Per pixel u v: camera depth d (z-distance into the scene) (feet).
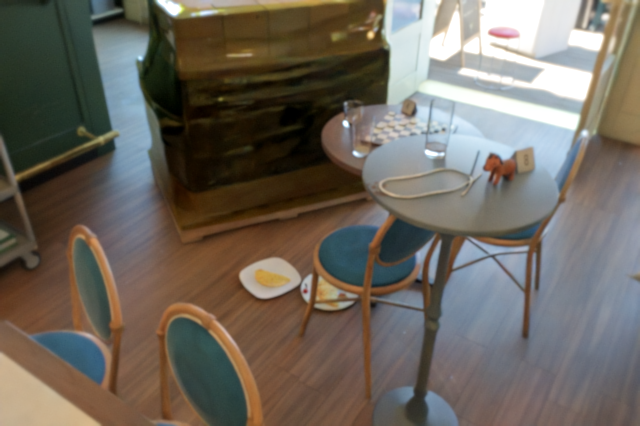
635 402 7.149
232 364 4.117
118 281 8.863
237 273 9.068
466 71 16.871
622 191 11.356
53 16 10.319
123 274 9.003
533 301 8.649
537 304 8.596
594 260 9.507
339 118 8.243
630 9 11.715
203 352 4.302
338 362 7.593
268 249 9.598
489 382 7.364
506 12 17.904
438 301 5.648
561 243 9.883
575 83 16.204
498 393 7.223
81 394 4.185
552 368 7.576
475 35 17.593
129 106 14.361
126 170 11.706
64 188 11.088
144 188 11.140
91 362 5.519
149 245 9.634
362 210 10.630
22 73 10.174
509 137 13.277
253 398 4.022
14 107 10.251
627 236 10.089
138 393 7.127
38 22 10.122
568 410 7.030
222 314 8.302
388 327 8.143
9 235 8.739
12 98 10.167
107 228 10.018
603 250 9.739
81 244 5.237
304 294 8.652
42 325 8.063
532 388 7.298
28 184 10.965
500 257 9.527
